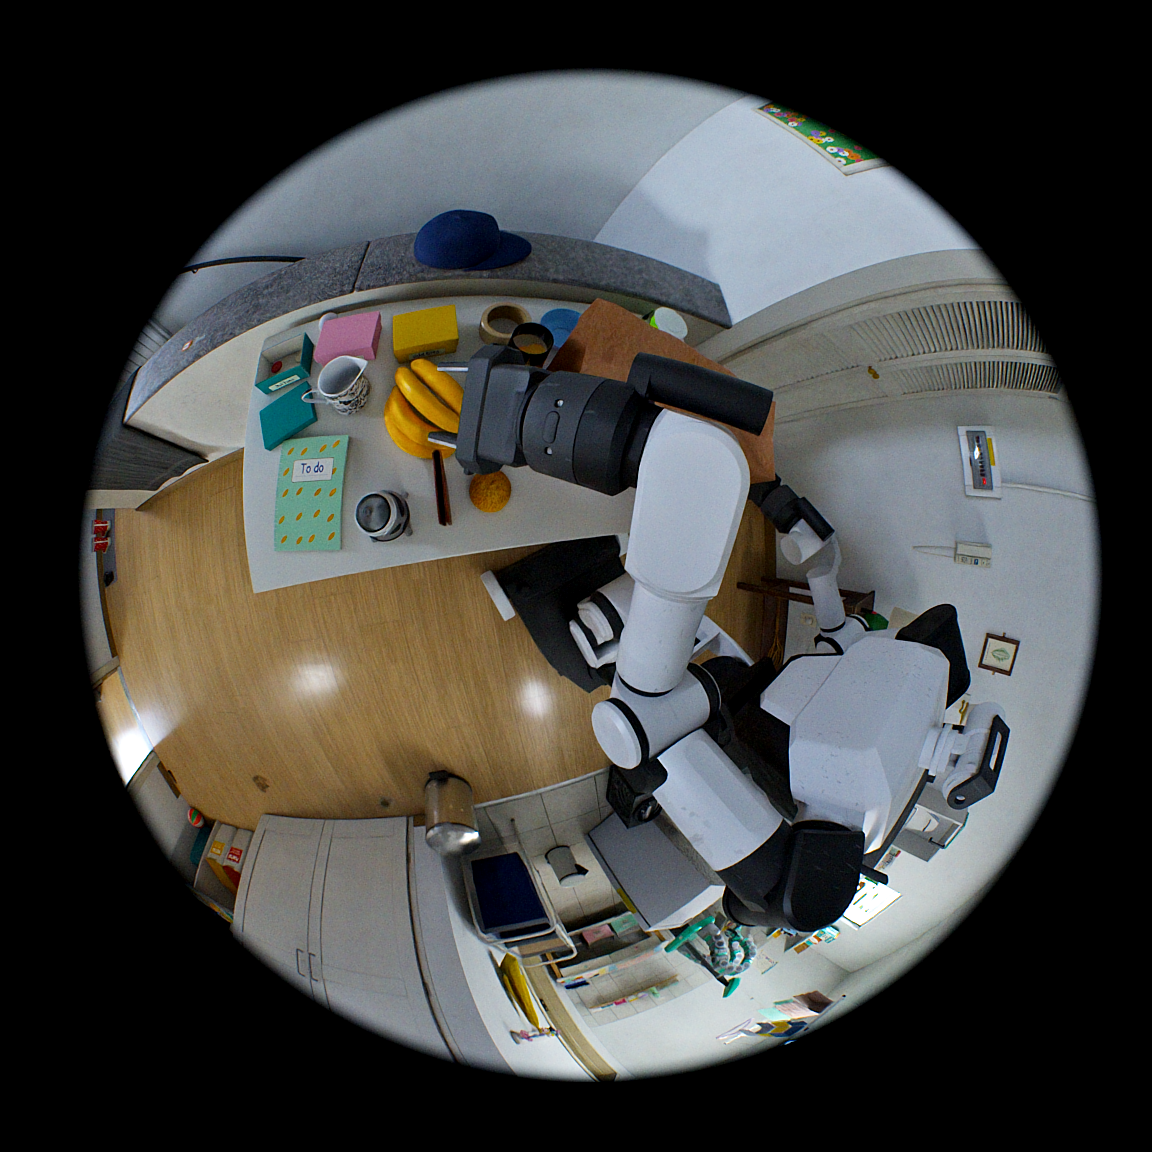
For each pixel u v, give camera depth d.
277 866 0.478
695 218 0.527
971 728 0.127
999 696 0.450
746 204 0.354
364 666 1.082
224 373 0.268
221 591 0.735
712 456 0.155
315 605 0.972
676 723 0.287
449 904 0.722
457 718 1.268
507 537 0.552
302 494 0.381
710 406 0.176
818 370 0.786
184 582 0.599
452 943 0.507
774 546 1.834
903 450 0.924
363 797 1.087
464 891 0.973
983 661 0.586
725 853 0.197
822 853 0.153
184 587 0.599
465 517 0.518
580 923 1.901
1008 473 0.388
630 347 0.334
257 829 0.619
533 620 1.182
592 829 1.679
